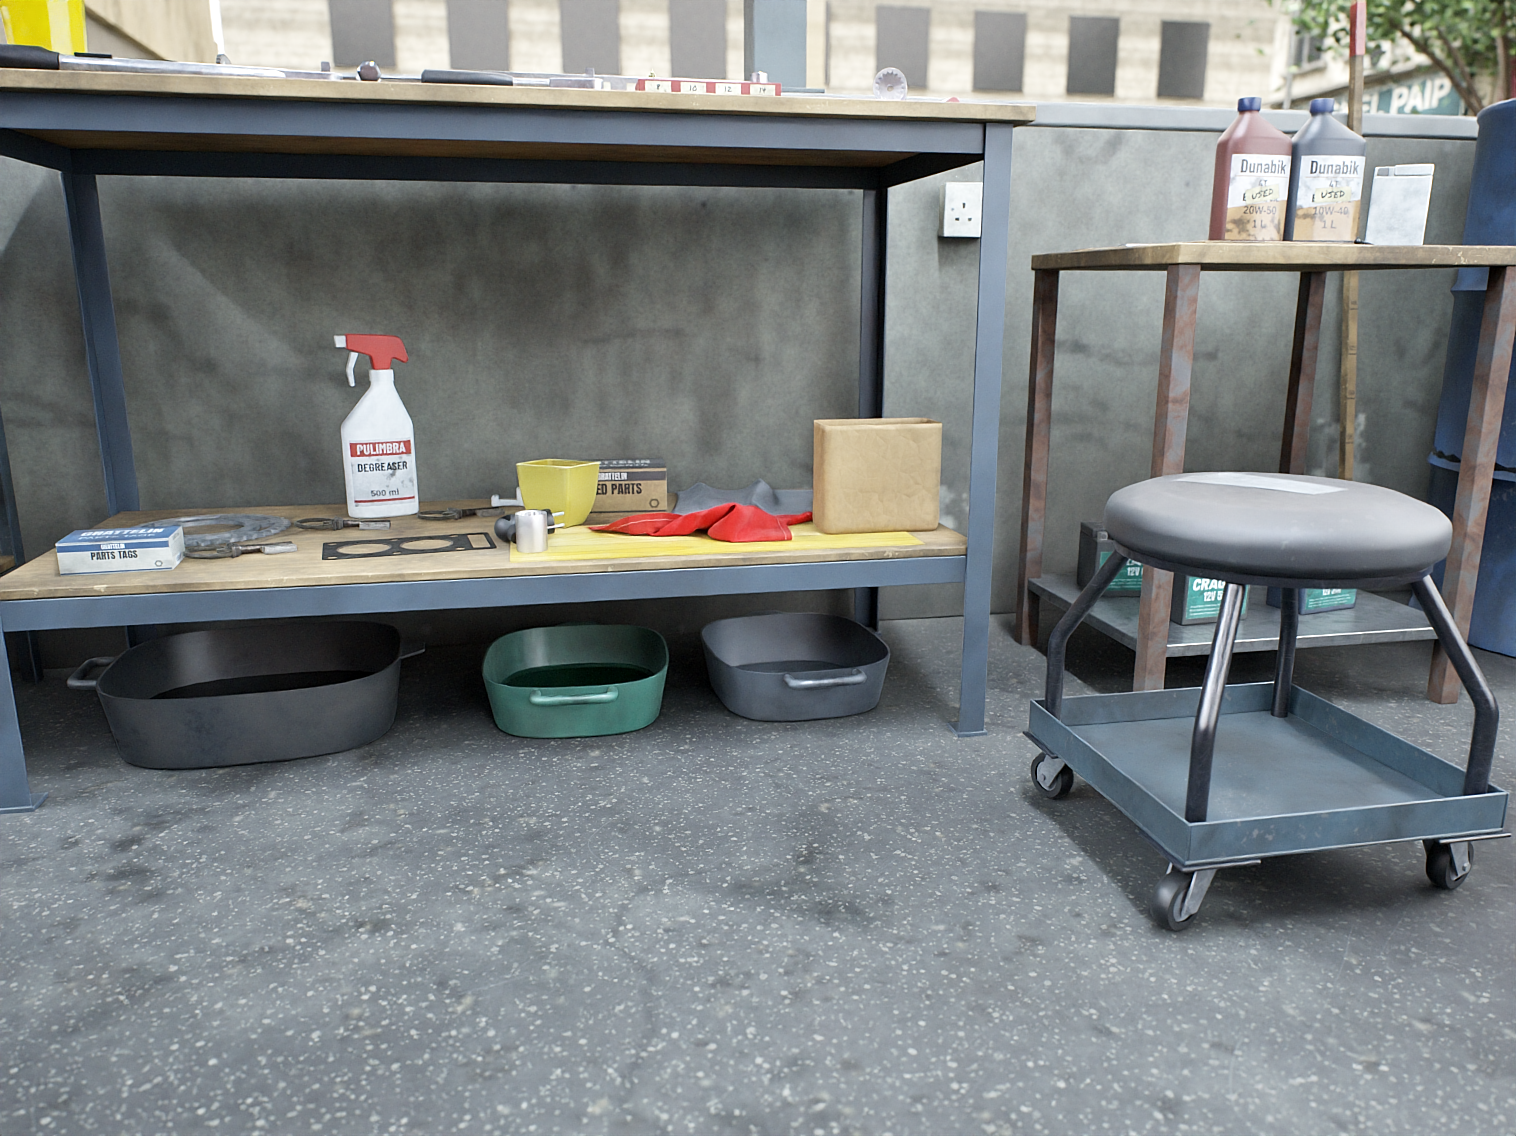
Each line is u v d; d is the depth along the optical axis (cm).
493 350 187.1
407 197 179.1
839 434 154.9
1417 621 169.5
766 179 183.7
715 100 129.2
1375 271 216.0
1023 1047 92.2
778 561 146.8
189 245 174.5
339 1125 83.5
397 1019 95.7
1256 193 177.6
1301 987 100.2
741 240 190.9
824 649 187.6
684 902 114.2
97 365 171.0
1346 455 211.8
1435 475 207.4
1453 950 105.9
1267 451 220.4
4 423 175.1
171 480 181.9
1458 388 198.9
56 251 171.1
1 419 170.0
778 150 165.3
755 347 195.7
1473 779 111.4
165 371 177.9
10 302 171.4
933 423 161.5
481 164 174.7
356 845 126.0
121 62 121.4
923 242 197.2
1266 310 213.3
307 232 177.4
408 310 183.0
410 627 195.1
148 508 182.1
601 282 188.0
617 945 106.6
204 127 121.8
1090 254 165.9
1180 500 111.5
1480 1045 92.5
